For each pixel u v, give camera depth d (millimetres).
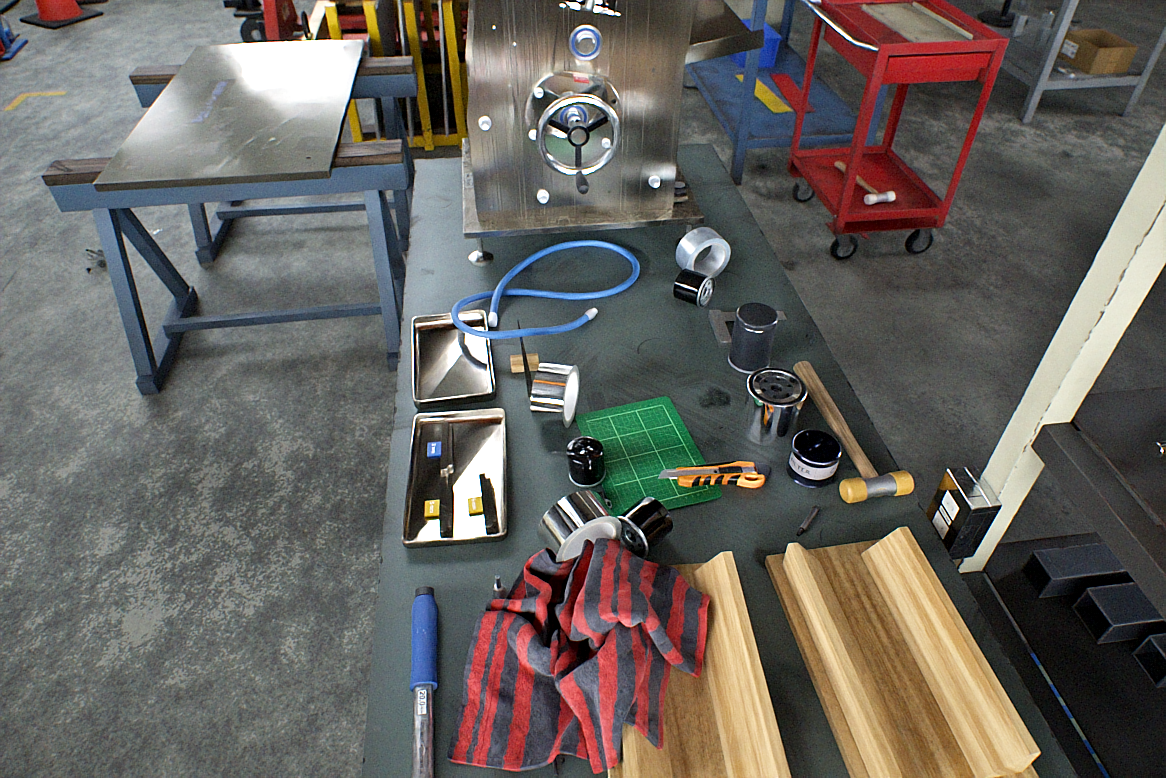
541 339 1489
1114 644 1120
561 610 987
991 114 3849
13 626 1695
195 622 1705
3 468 2044
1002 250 2886
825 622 952
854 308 2604
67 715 1547
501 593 1040
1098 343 903
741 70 3728
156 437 2133
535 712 932
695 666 951
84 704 1564
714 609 995
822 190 2852
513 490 1202
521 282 1635
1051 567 1159
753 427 1258
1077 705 1051
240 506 1951
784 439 1261
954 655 936
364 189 2161
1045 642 1122
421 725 902
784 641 1010
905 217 2705
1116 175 3353
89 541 1868
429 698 928
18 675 1610
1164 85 4154
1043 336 2493
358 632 1688
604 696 873
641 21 1425
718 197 1921
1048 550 1183
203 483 2008
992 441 2135
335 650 1656
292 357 2396
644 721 866
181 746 1502
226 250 2863
